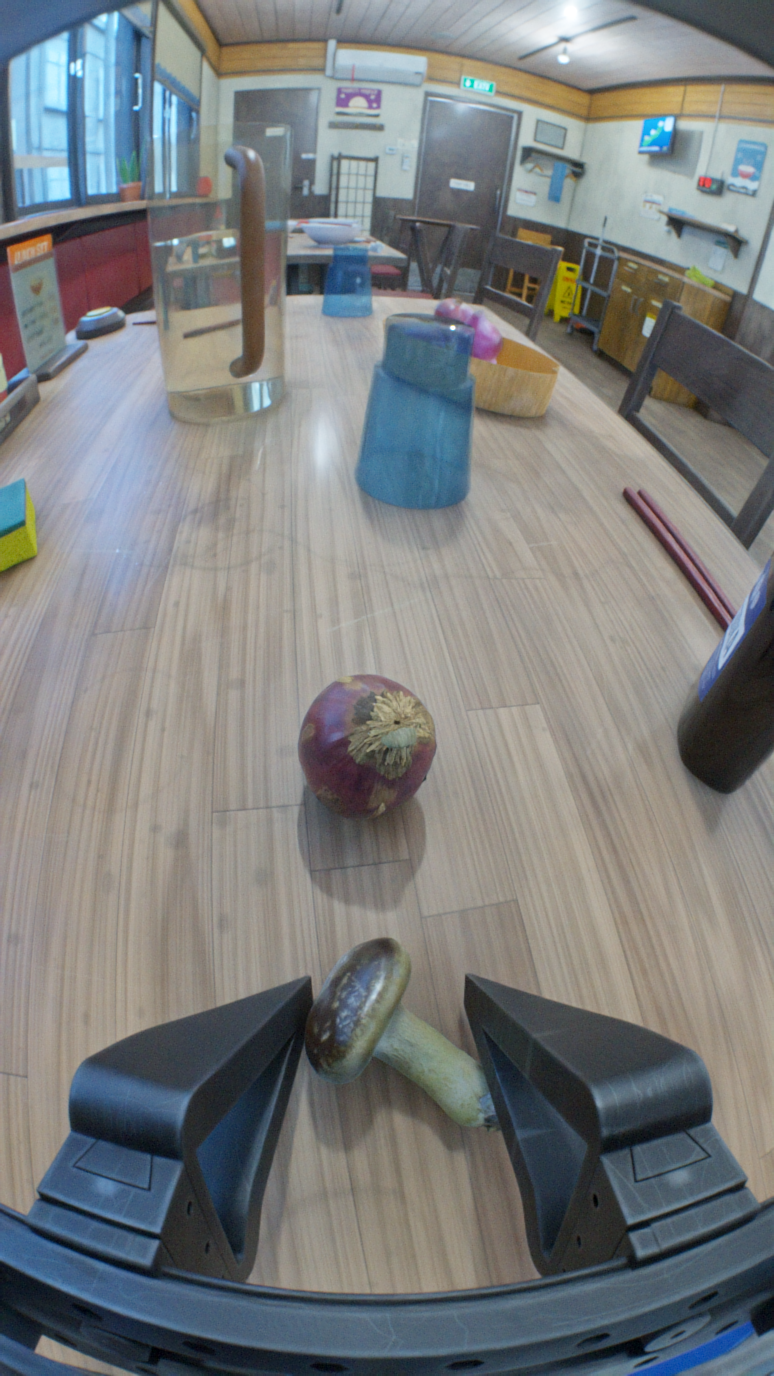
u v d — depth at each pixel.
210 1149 0.076
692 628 0.245
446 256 1.814
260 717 0.185
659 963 0.142
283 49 2.145
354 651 0.209
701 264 2.415
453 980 0.137
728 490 2.100
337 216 3.410
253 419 0.339
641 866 0.163
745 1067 0.119
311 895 0.149
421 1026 0.114
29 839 0.144
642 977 0.139
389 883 0.154
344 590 0.230
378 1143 0.108
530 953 0.143
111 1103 0.051
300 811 0.165
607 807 0.176
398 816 0.168
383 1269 0.086
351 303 0.630
